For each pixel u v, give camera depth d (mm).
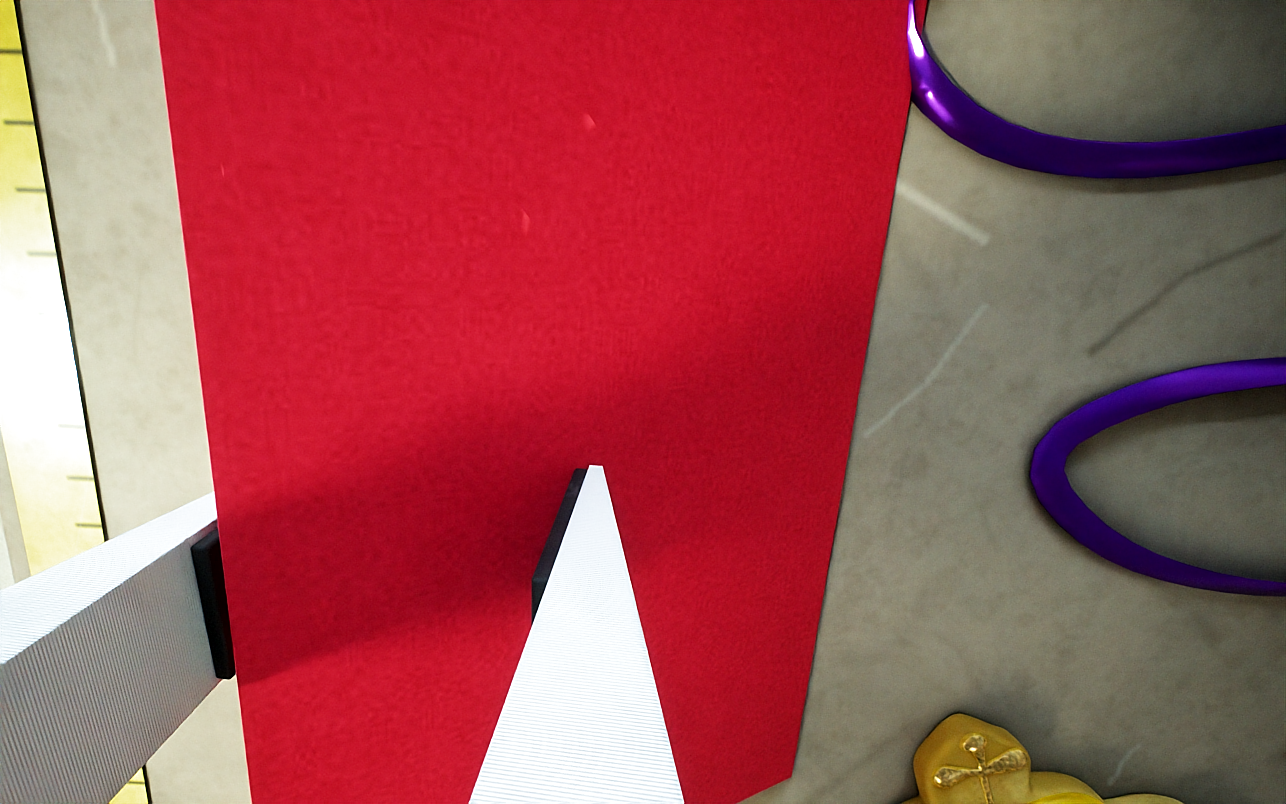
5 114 121
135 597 72
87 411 138
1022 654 145
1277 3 108
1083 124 115
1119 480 133
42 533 146
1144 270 121
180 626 79
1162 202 118
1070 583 140
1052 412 129
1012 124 112
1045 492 132
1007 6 110
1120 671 145
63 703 64
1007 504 135
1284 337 123
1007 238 121
